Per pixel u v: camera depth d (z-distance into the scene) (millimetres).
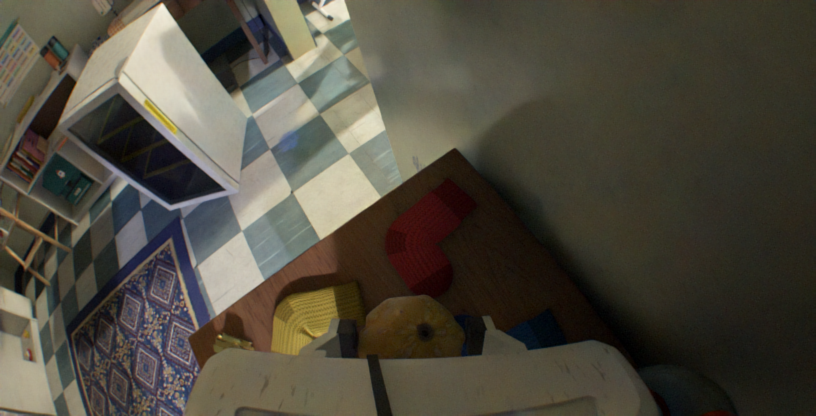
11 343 1087
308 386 124
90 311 1356
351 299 392
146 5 1145
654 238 229
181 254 1424
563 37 199
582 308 366
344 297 395
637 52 153
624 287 309
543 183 352
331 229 1386
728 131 122
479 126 406
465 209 422
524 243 407
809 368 87
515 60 264
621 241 276
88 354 1246
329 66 1768
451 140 519
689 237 189
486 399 119
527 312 374
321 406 114
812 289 87
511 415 112
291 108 1679
